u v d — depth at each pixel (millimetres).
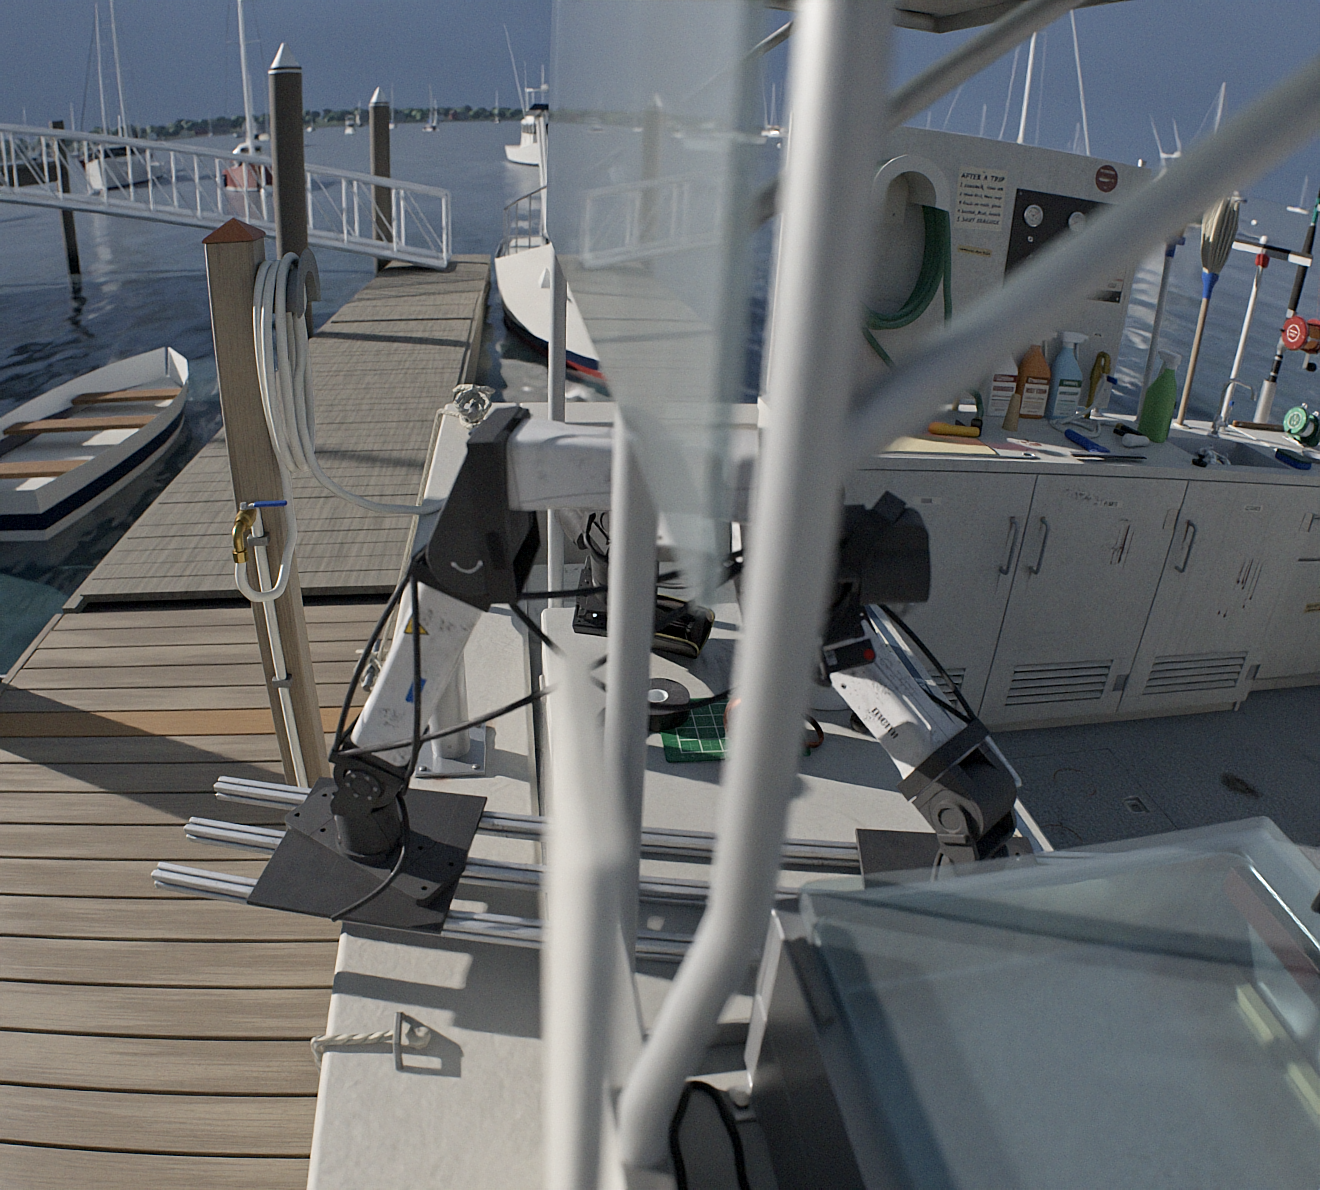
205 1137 1497
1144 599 2446
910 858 906
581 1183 156
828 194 163
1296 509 2389
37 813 2232
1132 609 2455
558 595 666
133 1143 1455
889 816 1004
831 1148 442
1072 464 2195
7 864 2047
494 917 816
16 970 1761
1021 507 2232
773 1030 558
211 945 1923
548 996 201
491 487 634
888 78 157
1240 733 2656
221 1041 1699
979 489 2188
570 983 131
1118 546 2341
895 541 658
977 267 2381
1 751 2447
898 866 895
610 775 136
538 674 2331
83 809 2273
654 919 854
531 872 877
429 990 826
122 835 2205
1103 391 2624
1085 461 2219
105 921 1936
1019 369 2512
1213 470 2274
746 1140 588
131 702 2743
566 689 156
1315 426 2664
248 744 2607
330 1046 757
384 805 805
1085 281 179
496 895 946
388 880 798
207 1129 1513
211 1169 1439
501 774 1130
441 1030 786
